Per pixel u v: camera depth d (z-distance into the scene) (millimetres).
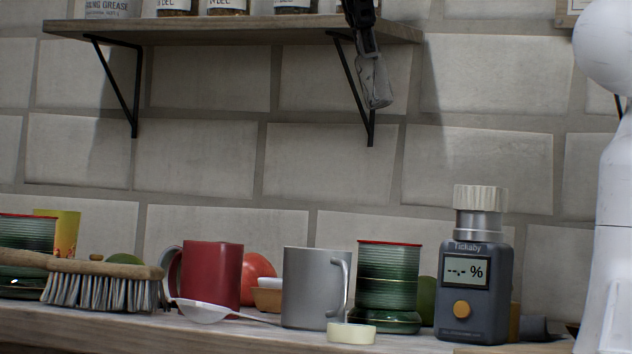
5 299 2070
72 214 2545
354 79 2430
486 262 1837
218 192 2563
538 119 2254
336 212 2434
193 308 1838
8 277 2074
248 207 2530
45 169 2776
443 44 2347
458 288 1855
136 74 2651
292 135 2489
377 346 1698
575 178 2211
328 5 2467
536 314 2231
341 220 2427
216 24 2362
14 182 2824
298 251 1876
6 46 2853
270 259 2495
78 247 2724
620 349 1605
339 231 2427
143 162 2653
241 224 2532
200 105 2595
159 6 2485
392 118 2390
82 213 2725
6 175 2833
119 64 2700
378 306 1919
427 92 2356
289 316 1881
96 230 2704
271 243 2496
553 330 2220
